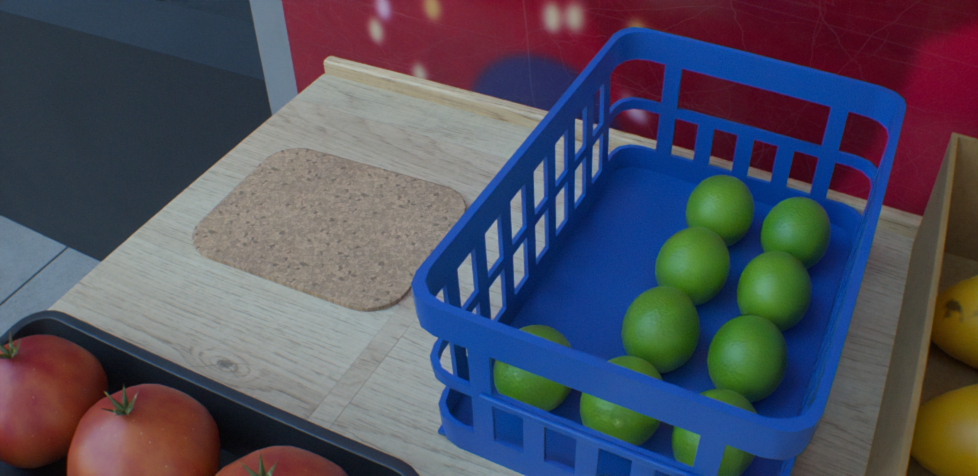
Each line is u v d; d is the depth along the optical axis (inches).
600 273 24.09
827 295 23.20
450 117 30.14
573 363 16.01
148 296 24.03
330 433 18.85
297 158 28.37
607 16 31.20
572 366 16.08
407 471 18.10
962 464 17.35
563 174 23.53
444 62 36.04
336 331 22.94
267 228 25.83
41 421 18.31
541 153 21.57
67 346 19.58
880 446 18.08
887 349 21.90
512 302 22.51
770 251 22.27
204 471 17.77
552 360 16.24
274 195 26.98
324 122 30.14
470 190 27.16
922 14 25.72
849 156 23.91
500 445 19.21
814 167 30.83
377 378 21.74
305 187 27.23
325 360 22.21
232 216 26.29
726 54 23.97
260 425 19.50
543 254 23.67
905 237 25.06
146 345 22.67
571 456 19.71
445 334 17.35
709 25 29.52
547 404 19.80
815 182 24.89
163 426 17.55
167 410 17.89
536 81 34.44
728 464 18.03
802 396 20.72
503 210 20.39
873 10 26.43
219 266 24.89
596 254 24.66
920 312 18.49
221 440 20.19
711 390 19.07
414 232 25.54
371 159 28.48
